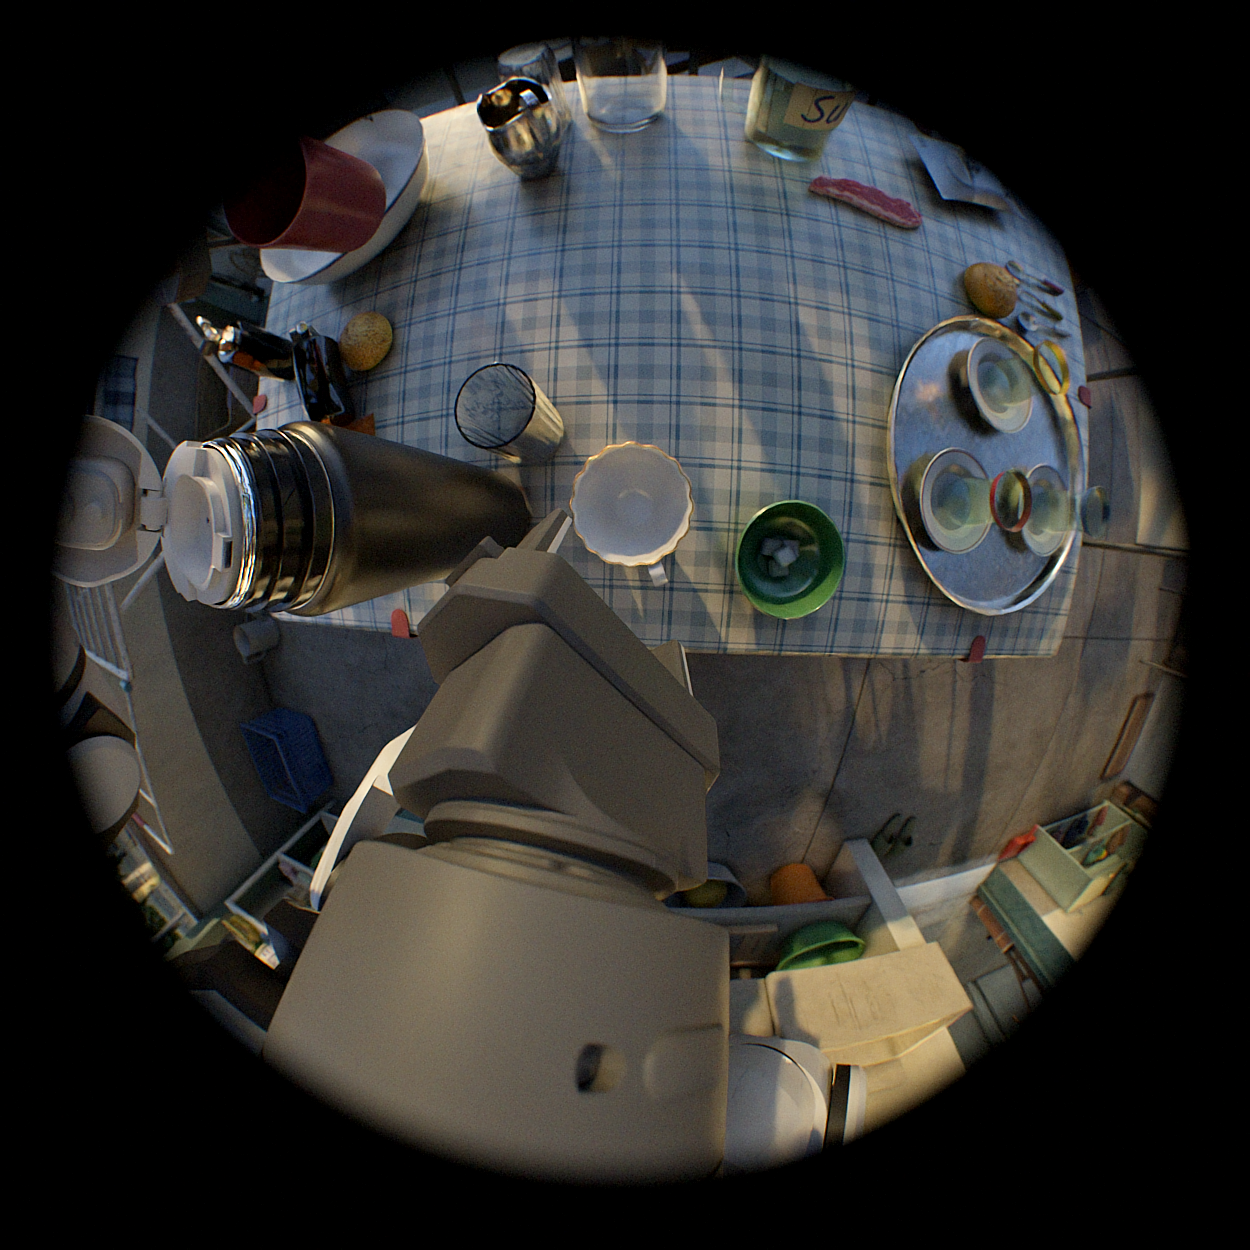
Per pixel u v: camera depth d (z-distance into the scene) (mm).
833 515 310
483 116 159
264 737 1353
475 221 259
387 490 141
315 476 107
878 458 291
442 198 250
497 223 260
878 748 1163
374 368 311
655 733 99
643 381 298
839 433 290
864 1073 93
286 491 96
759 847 1325
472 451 328
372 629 392
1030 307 207
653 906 56
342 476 117
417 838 285
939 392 260
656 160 226
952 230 200
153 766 737
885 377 269
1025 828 1219
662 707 105
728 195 233
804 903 1099
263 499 88
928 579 313
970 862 1297
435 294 286
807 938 953
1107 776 1070
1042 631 306
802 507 275
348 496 119
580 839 56
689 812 93
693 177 230
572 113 208
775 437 299
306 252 251
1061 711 1037
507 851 56
